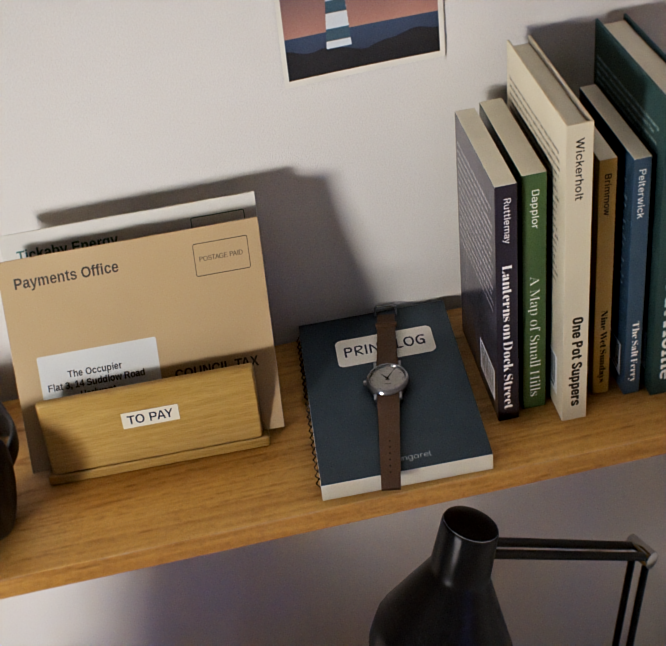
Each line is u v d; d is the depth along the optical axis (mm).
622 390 972
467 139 926
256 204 1016
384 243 1057
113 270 937
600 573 1312
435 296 1094
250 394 945
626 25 959
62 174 973
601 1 977
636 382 968
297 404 1013
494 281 901
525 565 1287
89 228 956
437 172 1030
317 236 1042
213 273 944
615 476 1244
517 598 1310
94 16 913
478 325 991
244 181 1004
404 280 1080
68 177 975
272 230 1031
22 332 942
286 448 969
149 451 961
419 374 1003
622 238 916
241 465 959
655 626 1371
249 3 929
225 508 921
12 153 957
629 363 957
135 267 938
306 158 1003
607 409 960
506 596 1305
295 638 1283
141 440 954
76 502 947
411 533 1235
